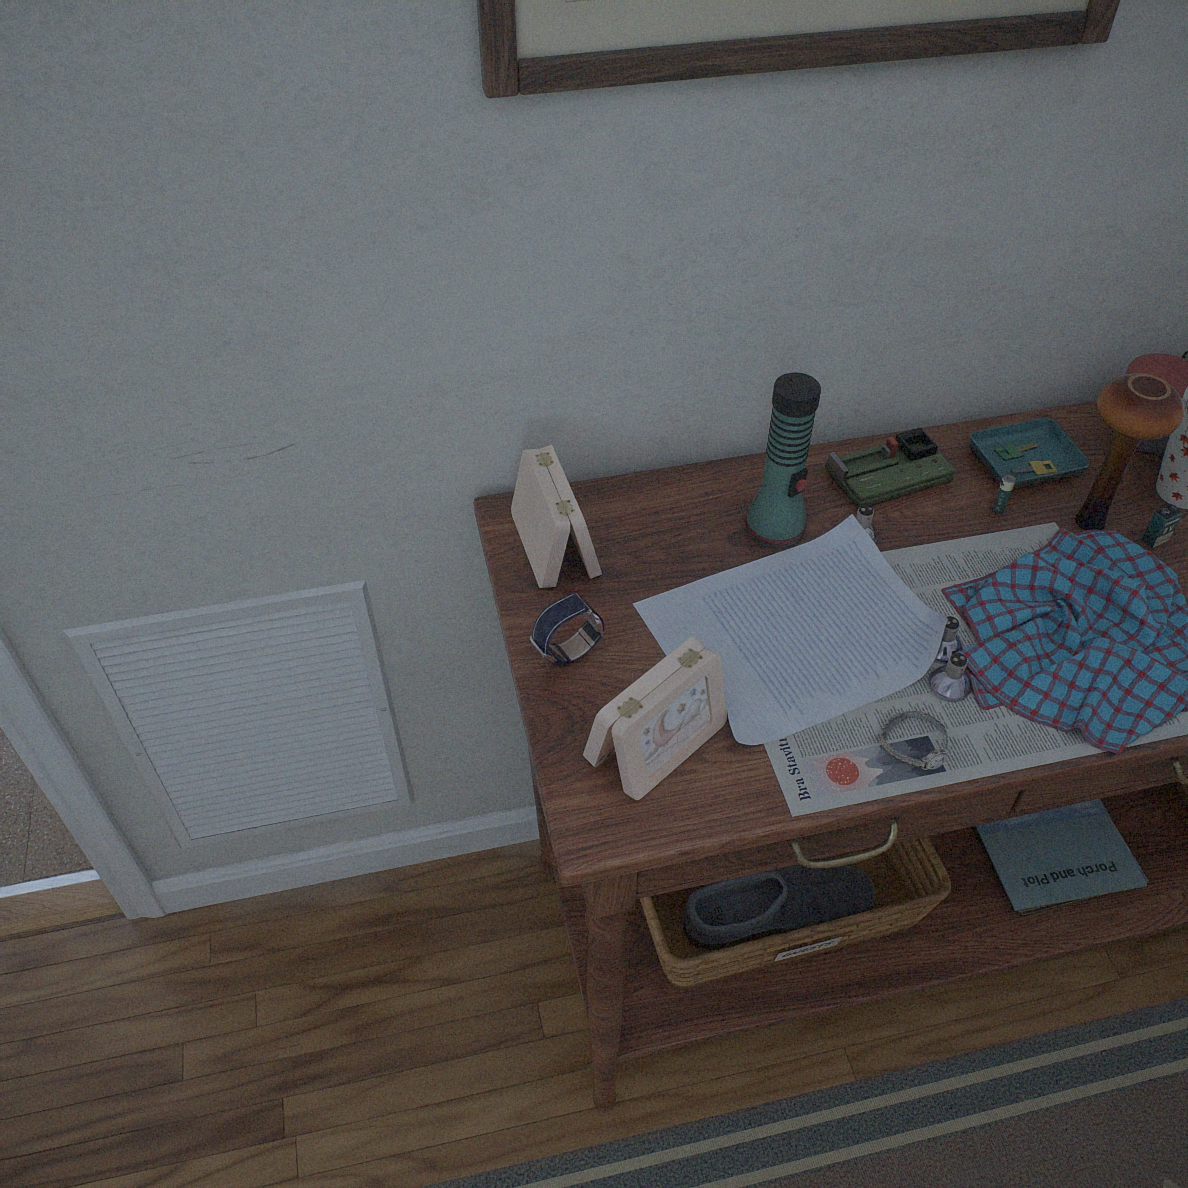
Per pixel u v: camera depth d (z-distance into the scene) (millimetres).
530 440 1304
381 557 1385
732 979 1555
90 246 1022
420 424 1252
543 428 1296
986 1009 1729
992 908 1624
